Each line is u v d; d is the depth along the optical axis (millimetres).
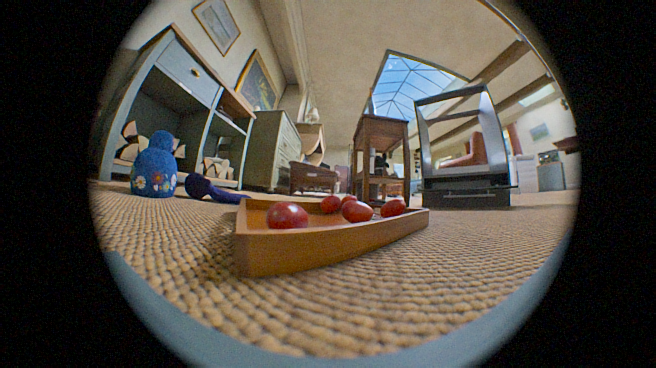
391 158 7571
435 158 7313
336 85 3237
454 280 82
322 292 90
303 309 68
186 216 188
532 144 1798
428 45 1674
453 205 690
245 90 1582
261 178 1371
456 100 2670
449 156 6106
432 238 215
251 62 1511
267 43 1781
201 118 711
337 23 1602
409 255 158
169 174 263
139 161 177
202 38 651
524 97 1440
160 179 226
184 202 283
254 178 1369
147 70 217
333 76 2924
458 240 179
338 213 474
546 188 1226
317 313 65
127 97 170
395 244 206
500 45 954
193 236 127
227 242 148
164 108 540
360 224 177
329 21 1568
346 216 298
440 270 106
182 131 693
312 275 115
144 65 194
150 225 95
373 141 1093
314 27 1683
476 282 66
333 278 113
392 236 217
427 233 251
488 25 793
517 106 1968
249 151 1417
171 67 335
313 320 58
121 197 110
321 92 3547
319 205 492
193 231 141
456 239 186
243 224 119
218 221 222
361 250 172
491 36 922
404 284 95
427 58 1965
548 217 118
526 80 1158
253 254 99
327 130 6057
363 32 1733
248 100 1709
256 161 1400
